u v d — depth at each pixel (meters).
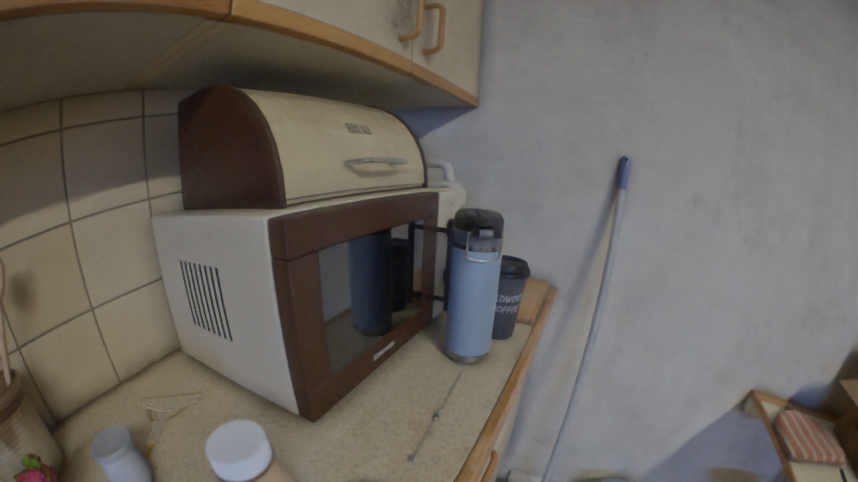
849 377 0.596
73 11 0.078
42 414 0.310
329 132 0.405
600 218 0.851
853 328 0.549
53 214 0.278
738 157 0.591
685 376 0.916
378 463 0.392
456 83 0.691
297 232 0.315
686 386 0.926
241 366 0.449
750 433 0.863
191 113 0.346
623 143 0.730
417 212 0.527
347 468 0.380
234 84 0.463
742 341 0.783
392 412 0.475
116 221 0.388
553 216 0.908
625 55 0.606
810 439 0.549
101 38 0.139
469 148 0.916
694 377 0.902
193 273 0.413
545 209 0.909
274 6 0.241
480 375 0.566
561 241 0.930
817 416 0.665
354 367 0.479
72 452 0.306
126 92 0.307
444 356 0.613
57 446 0.282
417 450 0.414
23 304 0.263
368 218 0.416
